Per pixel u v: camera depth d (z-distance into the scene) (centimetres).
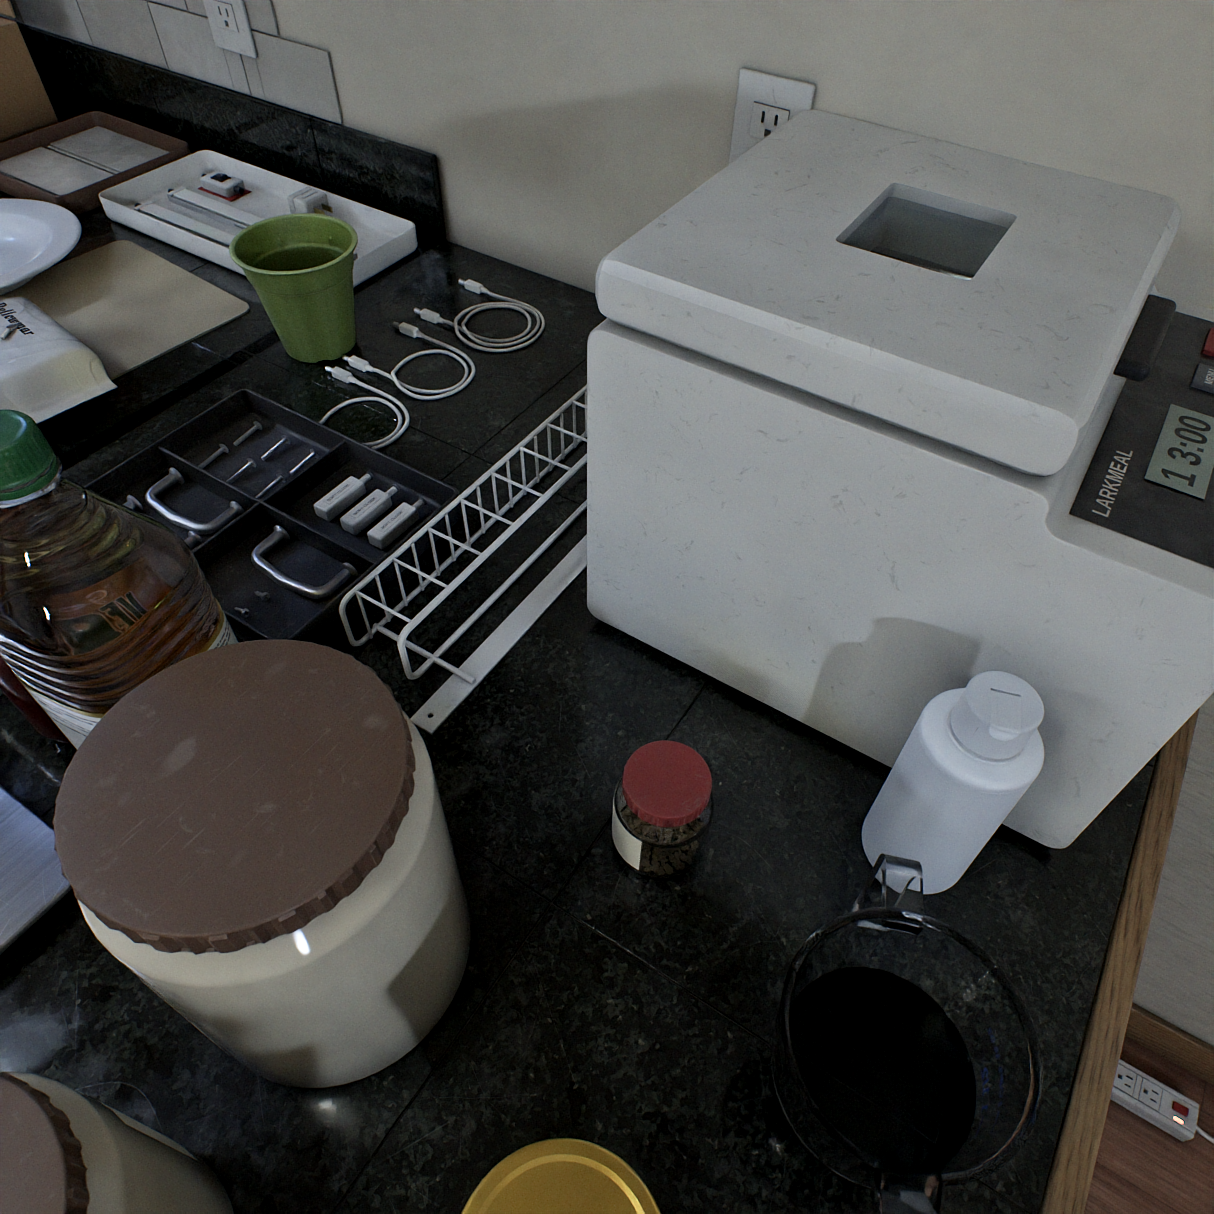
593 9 78.7
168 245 103.9
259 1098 45.4
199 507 74.0
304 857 32.9
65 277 98.0
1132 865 55.3
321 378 87.1
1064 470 41.3
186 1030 47.5
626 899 52.9
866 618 50.6
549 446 76.2
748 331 42.6
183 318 93.2
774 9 70.7
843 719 57.8
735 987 49.7
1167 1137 125.7
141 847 33.0
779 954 51.0
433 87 93.5
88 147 117.1
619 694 62.8
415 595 68.2
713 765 59.1
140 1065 46.3
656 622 62.3
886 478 43.6
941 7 64.5
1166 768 59.9
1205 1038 125.9
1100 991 50.1
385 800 34.6
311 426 78.3
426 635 65.9
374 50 94.6
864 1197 43.2
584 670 64.1
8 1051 46.6
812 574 50.7
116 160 114.7
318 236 87.2
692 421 48.2
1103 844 56.1
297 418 78.8
